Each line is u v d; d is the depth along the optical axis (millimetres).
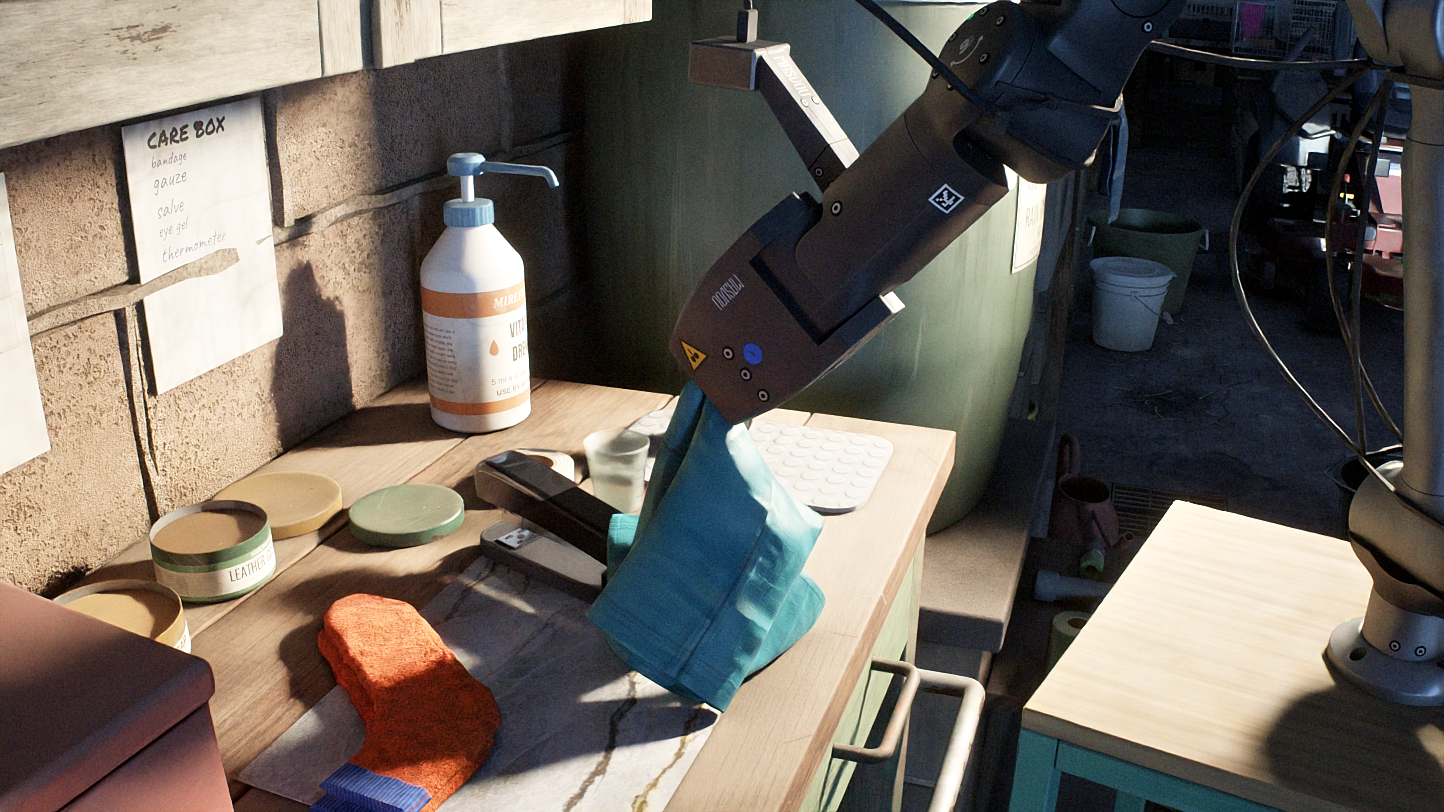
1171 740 733
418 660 735
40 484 813
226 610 820
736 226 1235
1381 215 4270
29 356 782
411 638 758
